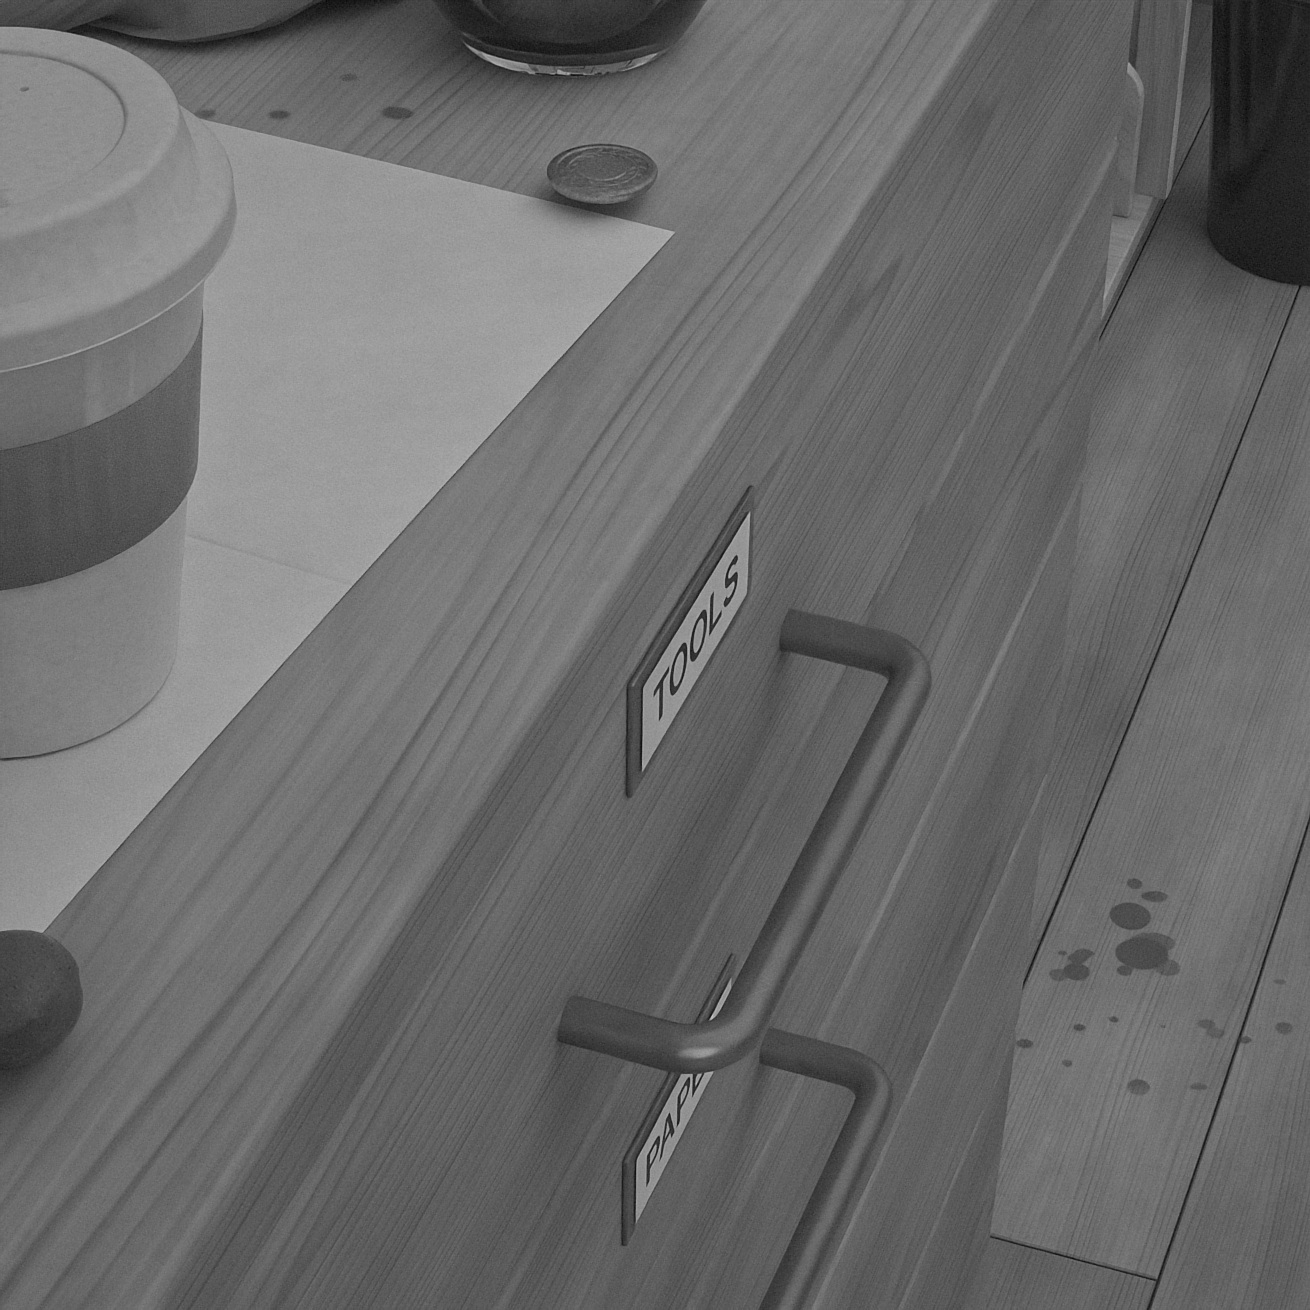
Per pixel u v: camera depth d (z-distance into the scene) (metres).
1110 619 2.017
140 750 0.566
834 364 0.786
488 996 0.632
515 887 0.633
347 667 0.587
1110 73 1.069
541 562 0.614
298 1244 0.558
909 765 1.004
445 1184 0.634
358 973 0.524
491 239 0.708
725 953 0.821
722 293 0.692
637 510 0.628
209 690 0.580
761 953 0.701
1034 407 1.072
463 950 0.610
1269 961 1.769
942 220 0.866
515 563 0.613
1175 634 2.006
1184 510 2.113
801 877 0.721
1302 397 2.225
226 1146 0.492
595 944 0.700
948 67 0.781
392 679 0.585
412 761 0.566
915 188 0.772
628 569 0.615
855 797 0.744
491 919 0.623
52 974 0.490
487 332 0.677
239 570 0.609
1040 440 1.098
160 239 0.509
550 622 0.599
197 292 0.529
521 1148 0.681
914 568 0.939
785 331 0.685
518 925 0.641
